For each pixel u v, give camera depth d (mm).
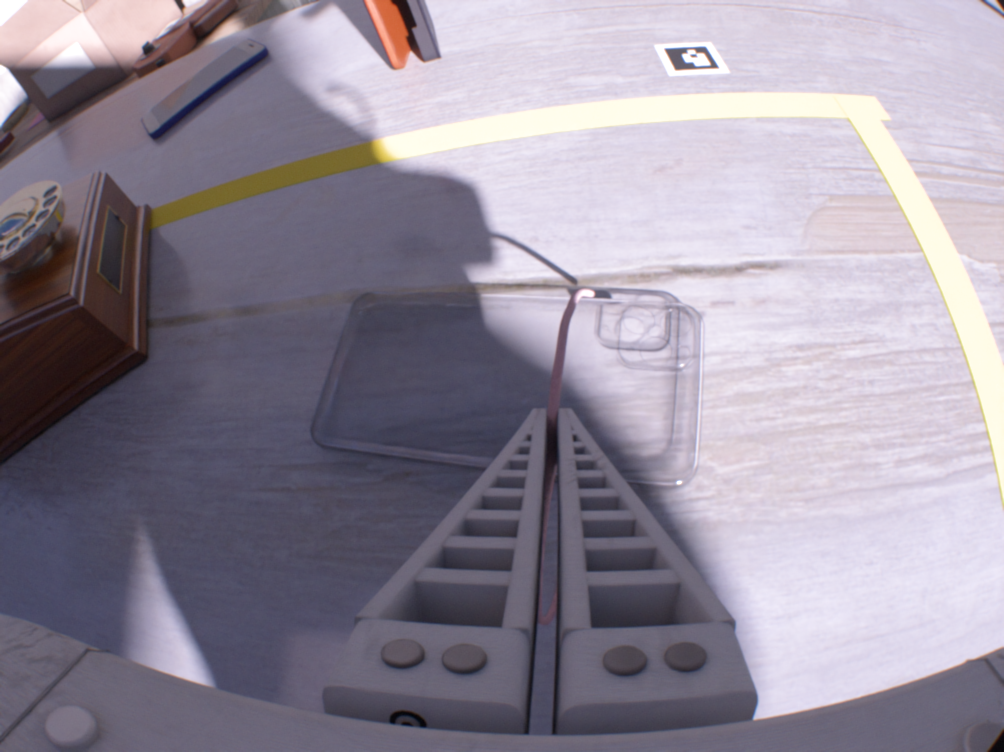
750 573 182
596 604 68
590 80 330
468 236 288
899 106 266
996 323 190
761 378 216
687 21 347
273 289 307
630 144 294
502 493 101
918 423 186
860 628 158
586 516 89
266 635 215
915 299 210
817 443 197
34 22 644
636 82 320
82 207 303
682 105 301
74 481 283
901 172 243
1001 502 156
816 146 265
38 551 267
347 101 384
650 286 249
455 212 299
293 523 237
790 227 245
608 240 266
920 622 150
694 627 55
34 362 272
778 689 158
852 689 148
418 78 376
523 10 397
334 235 314
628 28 355
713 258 248
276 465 253
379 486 236
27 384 281
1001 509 154
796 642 165
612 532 88
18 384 277
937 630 145
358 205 321
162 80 545
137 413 292
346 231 313
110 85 844
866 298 218
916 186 236
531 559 74
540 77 343
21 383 278
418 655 53
